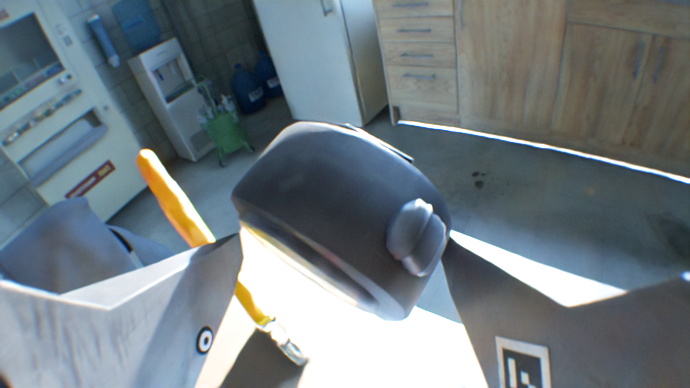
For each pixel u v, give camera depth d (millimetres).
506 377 56
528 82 1309
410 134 1896
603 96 1108
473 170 1515
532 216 1204
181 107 2048
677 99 879
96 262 582
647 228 970
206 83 1824
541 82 1267
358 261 66
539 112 1371
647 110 1000
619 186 1178
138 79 1929
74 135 1569
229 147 2066
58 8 1195
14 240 460
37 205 1574
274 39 1886
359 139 76
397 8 1442
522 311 53
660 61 825
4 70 1202
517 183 1372
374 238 68
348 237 66
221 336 310
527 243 1113
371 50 1868
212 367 282
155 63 1783
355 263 66
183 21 2159
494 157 1555
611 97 1085
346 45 1649
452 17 1318
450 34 1386
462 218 1298
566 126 1320
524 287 53
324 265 70
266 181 76
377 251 67
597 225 1068
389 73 1760
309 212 68
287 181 74
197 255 75
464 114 1655
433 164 1623
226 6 2435
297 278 353
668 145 1010
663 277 802
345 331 290
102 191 1739
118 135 1752
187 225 169
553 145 1489
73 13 1455
